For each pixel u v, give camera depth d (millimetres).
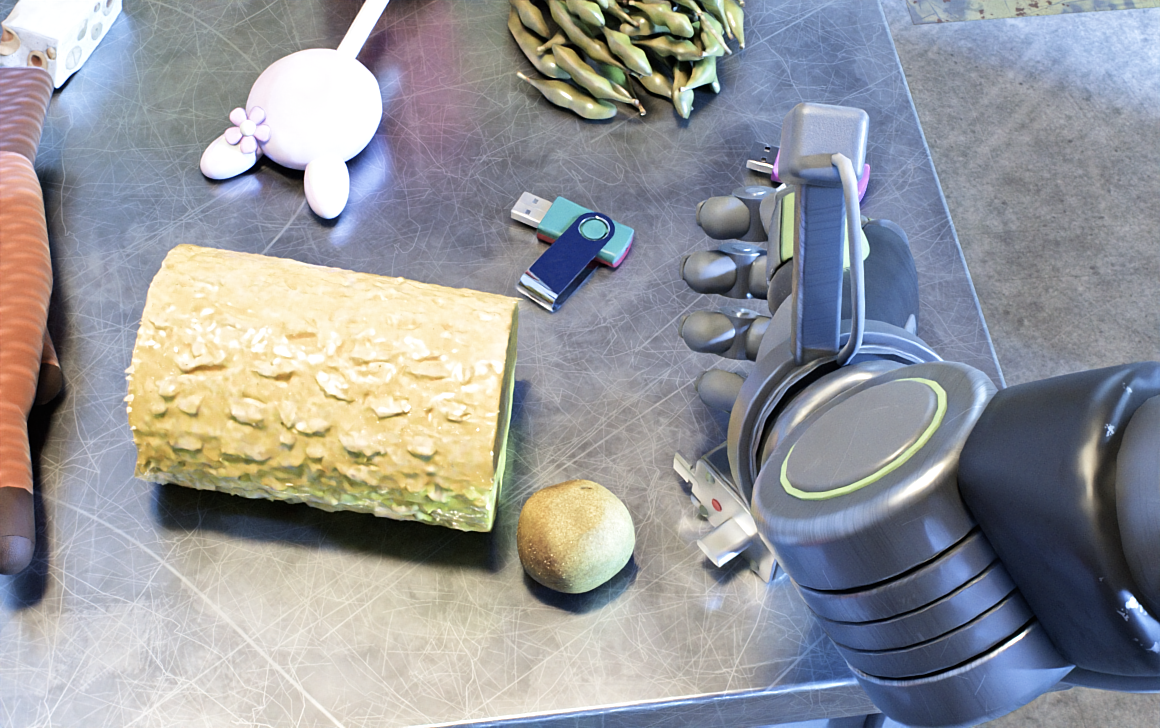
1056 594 418
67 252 778
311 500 684
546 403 747
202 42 846
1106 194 1957
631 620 695
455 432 654
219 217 791
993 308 1868
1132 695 1641
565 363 758
